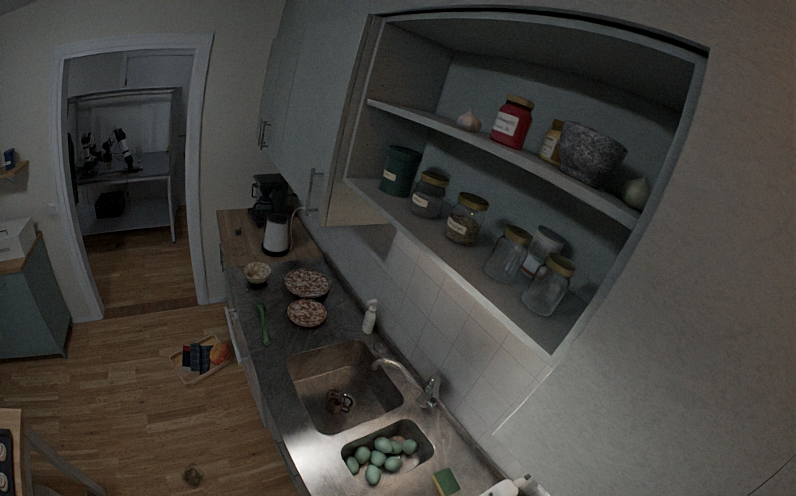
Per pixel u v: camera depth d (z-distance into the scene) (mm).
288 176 1245
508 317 512
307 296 1457
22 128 638
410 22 633
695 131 210
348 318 1444
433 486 826
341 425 1131
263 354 1110
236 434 1477
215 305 2309
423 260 1124
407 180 868
